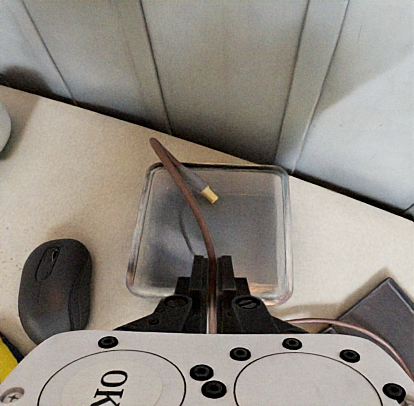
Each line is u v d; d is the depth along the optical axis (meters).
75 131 0.344
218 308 0.121
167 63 0.267
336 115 0.237
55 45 0.305
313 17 0.171
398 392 0.055
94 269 0.266
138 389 0.057
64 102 0.404
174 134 0.368
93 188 0.306
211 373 0.063
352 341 0.077
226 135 0.326
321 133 0.262
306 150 0.291
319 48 0.189
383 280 0.243
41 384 0.058
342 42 0.181
